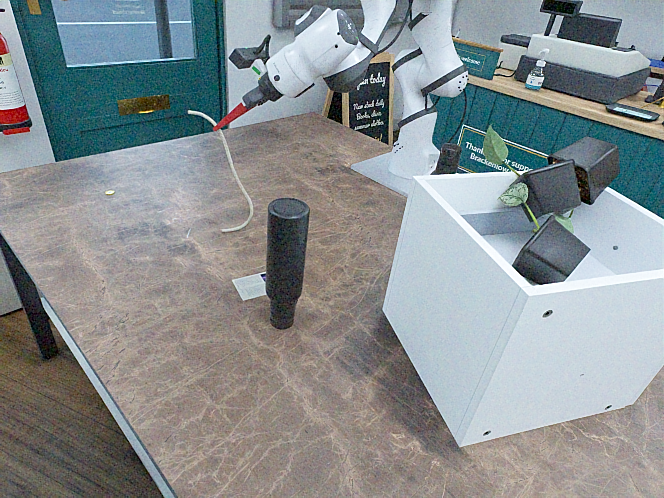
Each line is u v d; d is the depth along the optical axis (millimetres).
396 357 870
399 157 1513
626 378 761
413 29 1283
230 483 642
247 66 903
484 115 2029
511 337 584
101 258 1025
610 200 822
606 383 750
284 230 749
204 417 722
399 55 1409
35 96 2009
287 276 806
